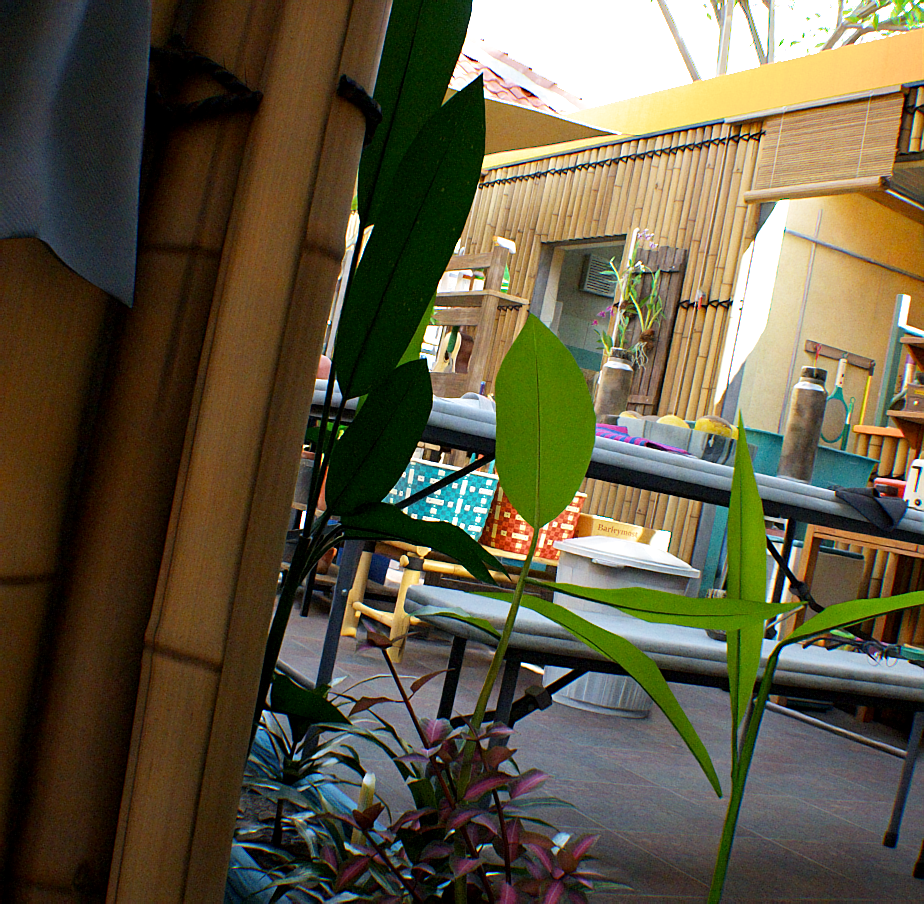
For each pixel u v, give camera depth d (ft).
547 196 28.104
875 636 17.283
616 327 24.637
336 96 2.953
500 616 6.739
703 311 22.557
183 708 2.848
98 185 2.774
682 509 22.005
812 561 16.615
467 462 28.996
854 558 17.672
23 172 2.665
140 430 2.969
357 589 15.754
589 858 3.496
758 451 10.505
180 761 2.844
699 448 9.696
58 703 2.970
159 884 2.825
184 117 2.968
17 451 2.850
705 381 22.080
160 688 2.862
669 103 24.775
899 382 25.565
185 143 2.987
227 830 2.910
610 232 25.647
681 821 9.638
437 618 6.957
